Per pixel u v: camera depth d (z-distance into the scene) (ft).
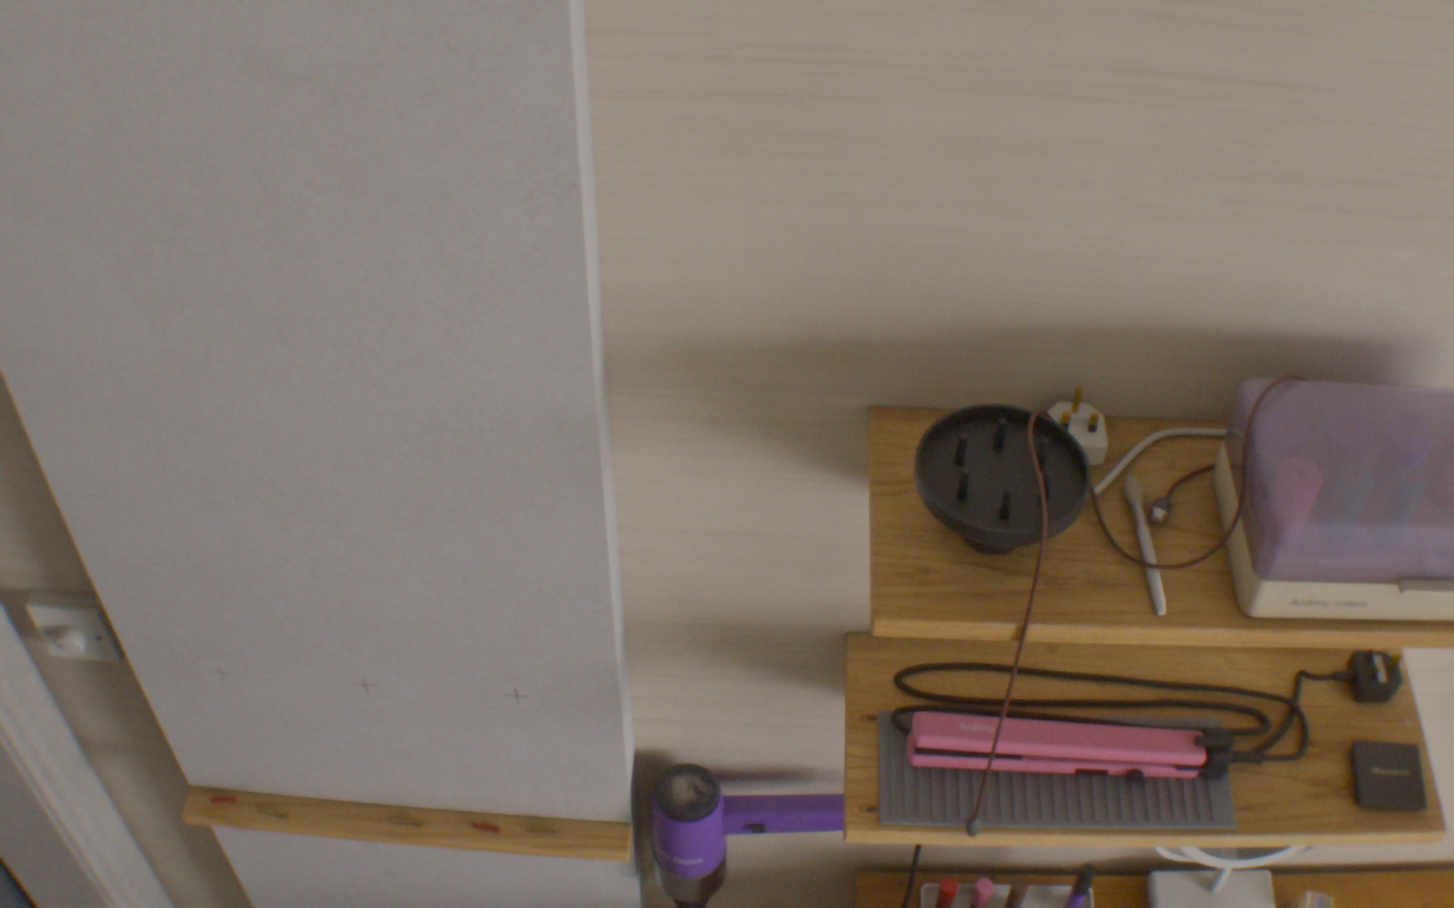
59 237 3.531
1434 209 3.500
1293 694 4.578
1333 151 3.407
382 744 5.051
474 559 4.315
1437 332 3.778
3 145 3.333
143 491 4.190
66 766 5.433
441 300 3.630
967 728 4.297
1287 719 4.505
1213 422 4.041
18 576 4.847
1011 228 3.636
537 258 3.525
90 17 3.081
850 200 3.605
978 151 3.483
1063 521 3.488
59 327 3.747
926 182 3.555
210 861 6.208
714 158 3.538
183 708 4.988
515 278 3.571
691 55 3.341
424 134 3.287
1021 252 3.686
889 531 3.764
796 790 5.470
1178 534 3.761
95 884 5.773
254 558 4.374
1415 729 4.491
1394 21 3.144
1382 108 3.310
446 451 4.003
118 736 5.529
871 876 5.744
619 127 3.488
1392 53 3.203
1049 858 5.768
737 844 5.776
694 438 4.202
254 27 3.098
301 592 4.476
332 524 4.242
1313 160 3.430
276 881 5.867
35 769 5.202
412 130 3.280
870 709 4.570
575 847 5.241
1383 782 4.304
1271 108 3.338
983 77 3.339
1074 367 3.944
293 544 4.316
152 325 3.729
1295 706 4.518
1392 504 3.521
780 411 4.112
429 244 3.508
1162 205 3.557
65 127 3.294
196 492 4.179
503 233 3.477
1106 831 4.266
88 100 3.239
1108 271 3.711
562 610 4.460
